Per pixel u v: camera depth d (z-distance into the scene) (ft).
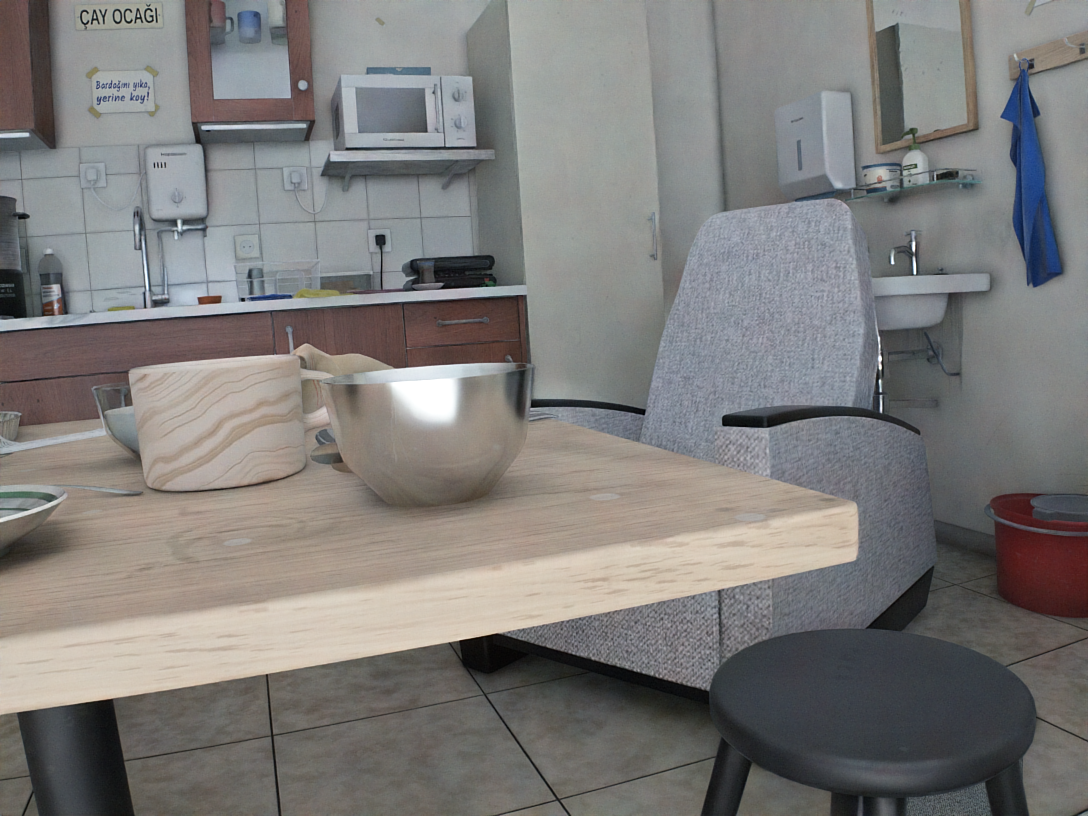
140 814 4.479
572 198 9.341
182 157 9.215
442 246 10.595
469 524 1.144
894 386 9.085
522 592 0.956
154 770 4.972
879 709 2.315
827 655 2.710
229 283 9.775
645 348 9.803
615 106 9.418
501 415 1.230
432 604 0.921
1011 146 7.006
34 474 1.822
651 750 4.958
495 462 1.252
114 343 7.719
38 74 8.262
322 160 10.006
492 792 4.611
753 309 7.060
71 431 2.717
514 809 4.432
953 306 8.161
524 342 9.093
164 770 4.971
